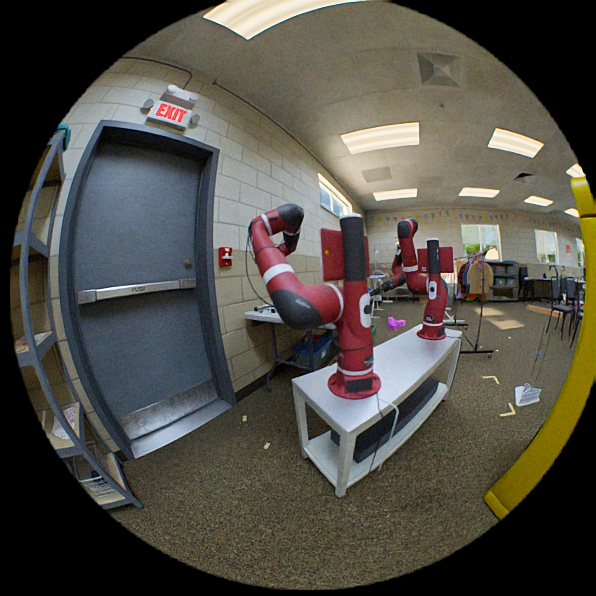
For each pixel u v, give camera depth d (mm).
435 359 693
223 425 973
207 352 1223
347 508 388
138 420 628
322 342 1962
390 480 504
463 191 3043
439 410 910
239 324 1357
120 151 475
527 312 2088
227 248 1207
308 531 270
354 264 554
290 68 795
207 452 698
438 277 916
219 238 1184
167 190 892
